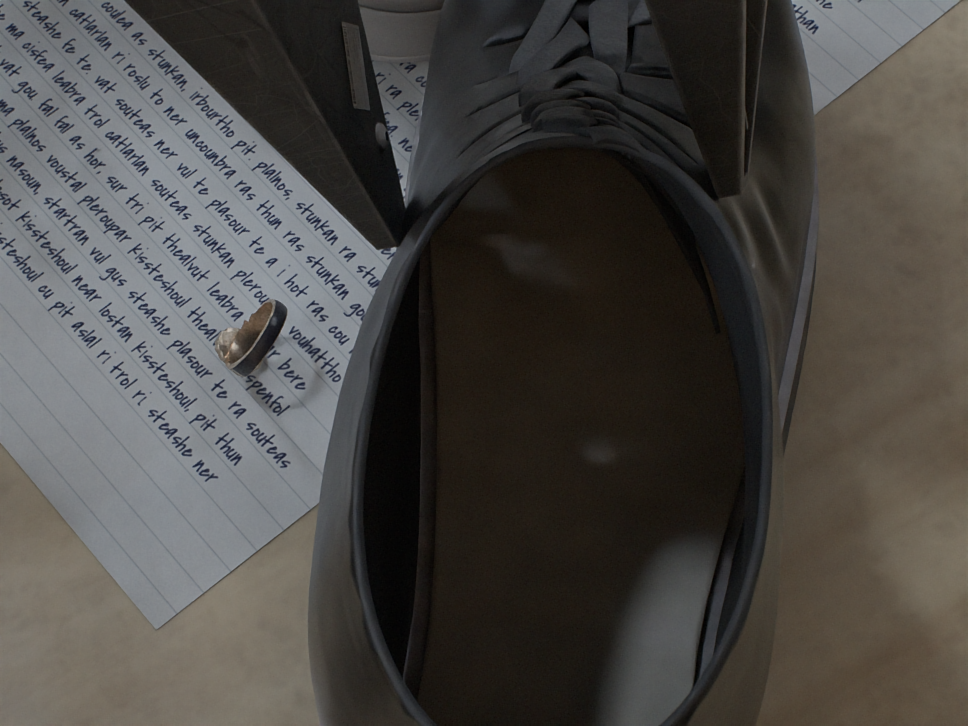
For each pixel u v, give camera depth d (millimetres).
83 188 552
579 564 462
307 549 505
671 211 415
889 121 551
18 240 546
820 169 545
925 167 544
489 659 451
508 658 451
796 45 506
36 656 495
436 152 468
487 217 513
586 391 487
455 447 480
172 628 497
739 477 474
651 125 446
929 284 529
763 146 479
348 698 364
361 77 459
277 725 486
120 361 529
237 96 430
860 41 562
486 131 447
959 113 551
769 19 501
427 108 499
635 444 479
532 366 491
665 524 467
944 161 545
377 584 447
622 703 445
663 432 480
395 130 556
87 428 521
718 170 441
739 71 415
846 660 487
